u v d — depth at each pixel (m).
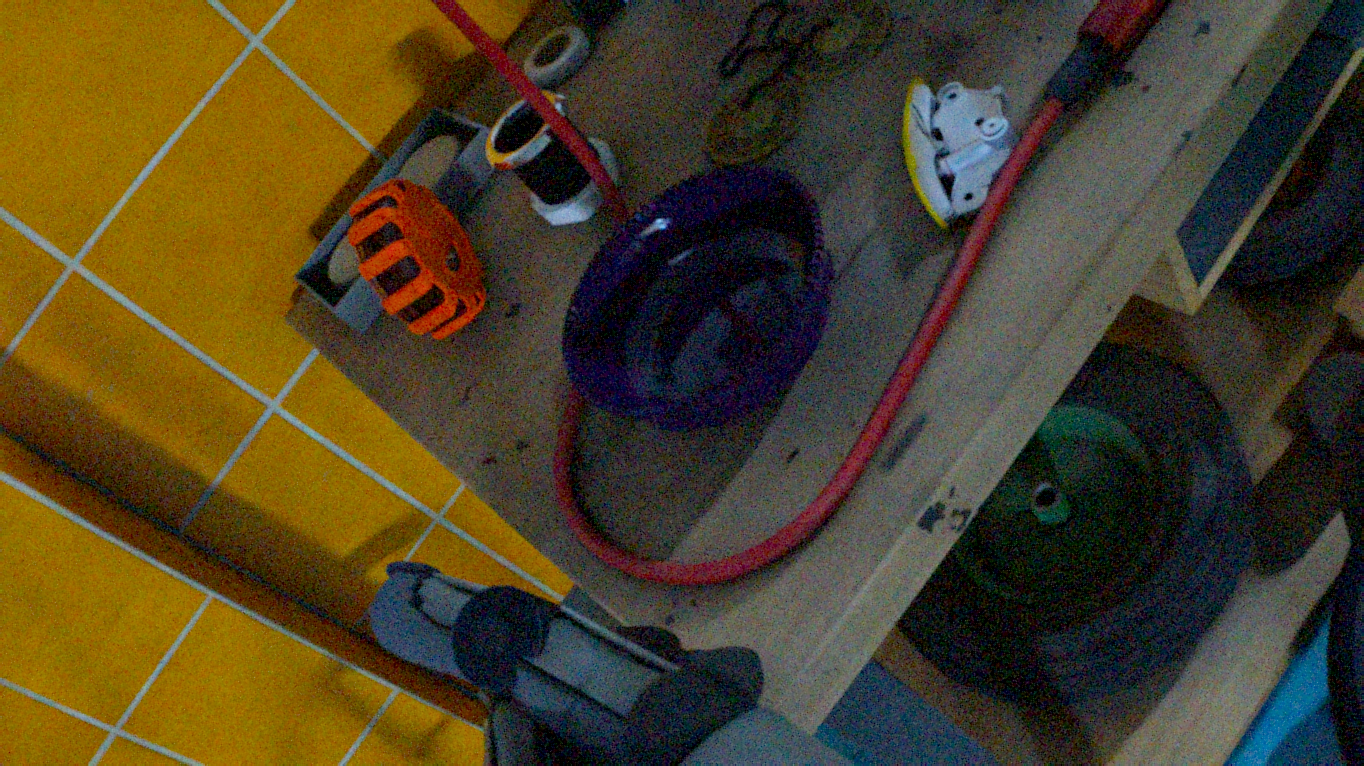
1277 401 1.198
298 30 0.833
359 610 1.066
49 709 0.794
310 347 0.940
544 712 0.183
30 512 0.737
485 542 1.134
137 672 0.833
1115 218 0.556
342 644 1.002
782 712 0.518
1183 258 0.662
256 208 0.866
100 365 0.828
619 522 0.612
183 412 0.887
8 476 0.723
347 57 0.867
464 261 0.748
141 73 0.769
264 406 0.932
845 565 0.534
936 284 0.589
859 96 0.688
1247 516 1.091
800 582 0.541
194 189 0.828
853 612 0.523
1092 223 0.561
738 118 0.712
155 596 0.823
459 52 0.926
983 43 0.661
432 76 0.919
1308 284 1.244
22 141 0.731
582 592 0.628
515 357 0.720
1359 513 0.318
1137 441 1.167
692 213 0.650
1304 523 1.122
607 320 0.648
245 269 0.879
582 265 0.733
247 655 0.893
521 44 0.919
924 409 0.555
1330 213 1.185
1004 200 0.583
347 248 0.843
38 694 0.784
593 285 0.644
